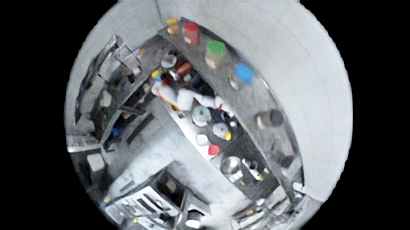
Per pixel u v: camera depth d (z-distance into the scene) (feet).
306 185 1.231
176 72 2.517
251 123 1.552
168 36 1.647
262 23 0.657
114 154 5.184
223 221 5.169
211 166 5.872
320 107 0.609
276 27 0.545
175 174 5.622
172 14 1.709
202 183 5.682
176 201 4.249
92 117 2.591
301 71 0.701
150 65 3.447
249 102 1.588
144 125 5.823
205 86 3.498
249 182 3.223
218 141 3.330
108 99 2.809
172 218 2.479
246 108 1.572
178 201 4.171
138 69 3.113
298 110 1.132
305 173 1.325
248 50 1.328
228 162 3.268
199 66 1.593
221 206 5.480
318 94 0.575
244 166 3.292
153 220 1.276
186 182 5.608
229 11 0.808
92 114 2.511
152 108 5.981
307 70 0.590
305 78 0.696
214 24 1.323
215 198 5.571
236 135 3.394
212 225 4.999
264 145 1.530
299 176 1.519
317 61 0.342
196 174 5.737
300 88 0.881
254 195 3.150
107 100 2.741
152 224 1.061
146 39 2.996
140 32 2.296
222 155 3.287
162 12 1.808
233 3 0.595
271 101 1.631
